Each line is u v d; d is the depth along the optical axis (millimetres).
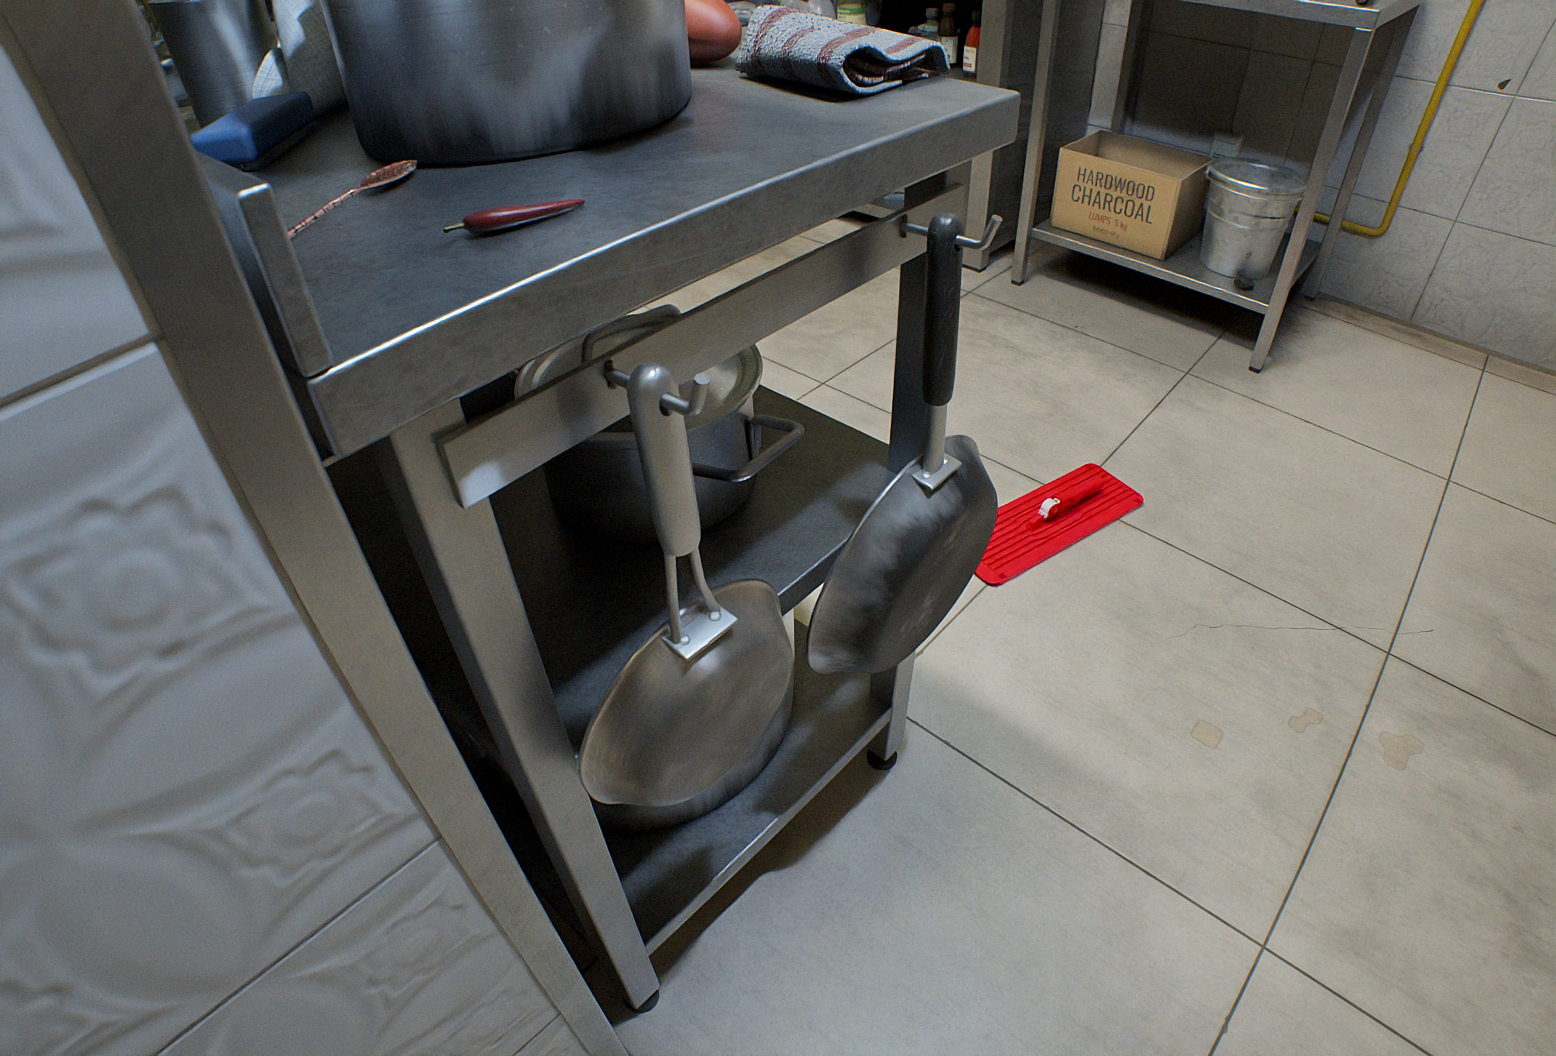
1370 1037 818
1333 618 1283
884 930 962
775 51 579
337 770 359
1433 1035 813
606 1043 723
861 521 659
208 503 266
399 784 392
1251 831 1019
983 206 2139
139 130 203
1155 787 1082
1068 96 2209
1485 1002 833
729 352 502
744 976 928
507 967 540
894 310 2109
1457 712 1128
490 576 448
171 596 269
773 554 732
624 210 417
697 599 529
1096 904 967
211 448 259
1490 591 1305
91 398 225
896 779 1119
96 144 197
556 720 545
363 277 375
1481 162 1733
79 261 207
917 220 587
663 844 902
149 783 290
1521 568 1343
